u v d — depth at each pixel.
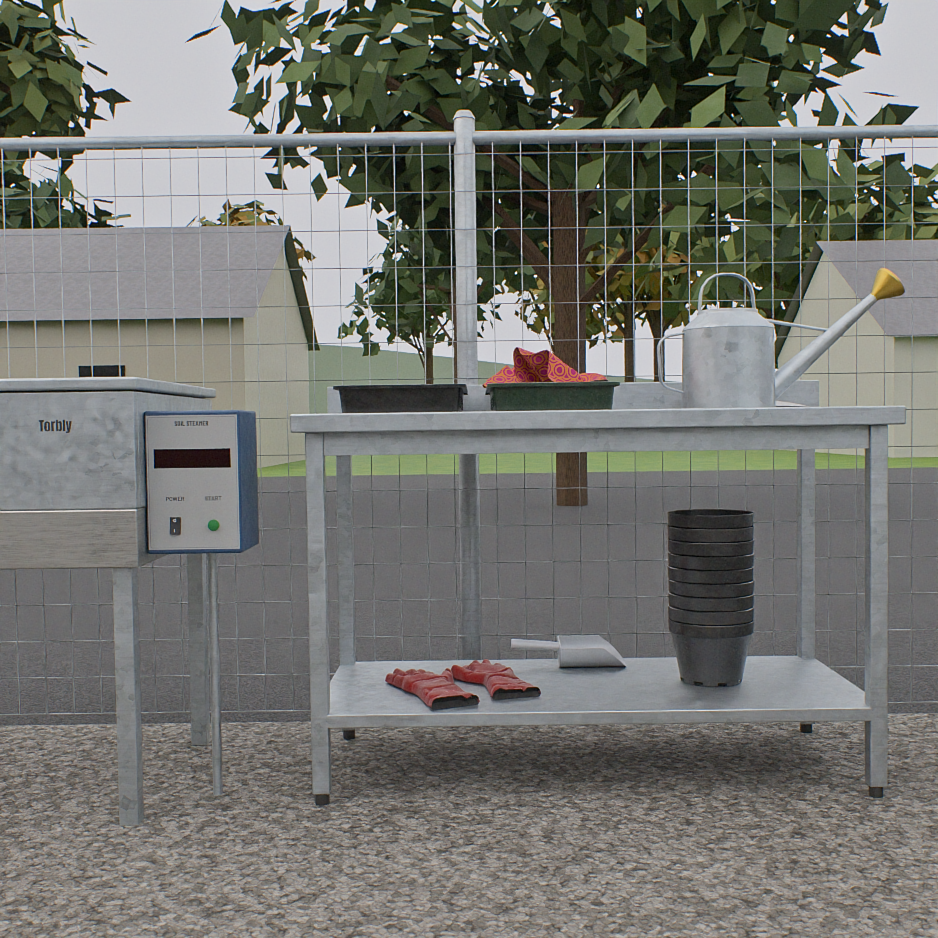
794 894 1.877
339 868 2.016
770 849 2.078
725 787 2.437
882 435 2.318
